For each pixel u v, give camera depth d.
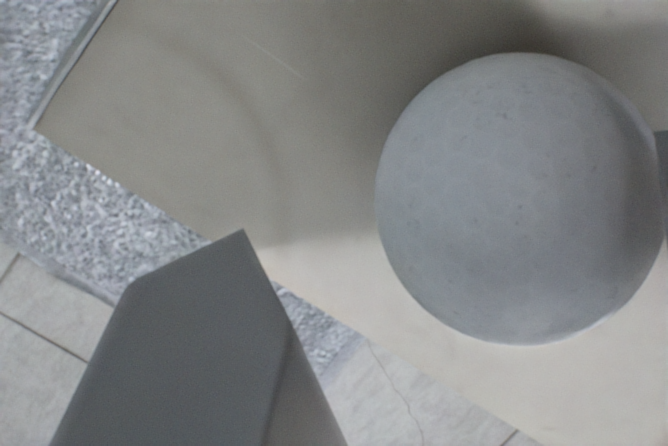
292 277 0.190
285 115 0.175
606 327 0.196
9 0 1.034
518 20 0.169
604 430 0.207
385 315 0.193
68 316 1.208
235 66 0.170
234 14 0.167
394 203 0.150
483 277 0.143
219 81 0.171
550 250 0.139
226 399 0.096
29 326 1.211
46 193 1.130
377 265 0.188
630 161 0.142
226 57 0.170
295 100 0.174
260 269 0.114
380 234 0.158
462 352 0.197
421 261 0.148
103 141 0.175
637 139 0.145
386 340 0.198
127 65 0.169
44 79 1.072
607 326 0.196
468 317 0.149
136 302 0.118
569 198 0.139
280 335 0.102
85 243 1.159
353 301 0.192
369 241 0.186
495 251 0.141
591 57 0.173
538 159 0.139
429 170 0.144
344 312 0.194
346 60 0.171
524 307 0.144
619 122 0.144
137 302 0.117
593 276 0.142
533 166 0.139
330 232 0.185
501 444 1.324
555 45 0.171
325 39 0.169
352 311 0.194
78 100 0.172
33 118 0.173
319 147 0.177
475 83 0.147
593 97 0.145
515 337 0.151
